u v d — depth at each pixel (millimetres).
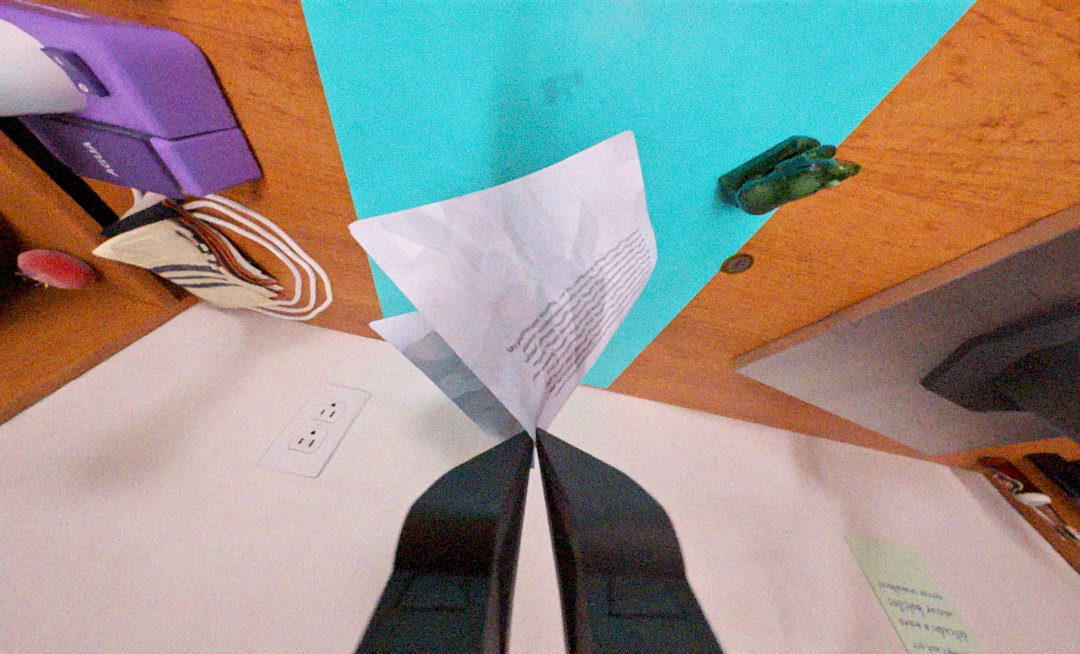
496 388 109
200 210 315
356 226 99
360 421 368
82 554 247
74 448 297
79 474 284
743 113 184
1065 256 201
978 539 400
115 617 227
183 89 195
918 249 230
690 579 310
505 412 157
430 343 189
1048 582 375
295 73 206
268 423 347
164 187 215
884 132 181
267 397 369
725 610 296
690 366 387
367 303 393
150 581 243
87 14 177
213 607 239
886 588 335
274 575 258
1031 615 343
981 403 314
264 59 202
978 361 272
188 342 404
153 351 386
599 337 181
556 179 193
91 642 217
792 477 418
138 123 185
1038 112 164
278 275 377
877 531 383
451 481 71
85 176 218
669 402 465
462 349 106
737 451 433
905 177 196
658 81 179
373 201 273
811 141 181
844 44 156
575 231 193
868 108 173
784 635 290
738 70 170
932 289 235
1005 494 457
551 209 185
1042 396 251
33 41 158
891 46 154
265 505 292
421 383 422
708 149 201
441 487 68
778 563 335
